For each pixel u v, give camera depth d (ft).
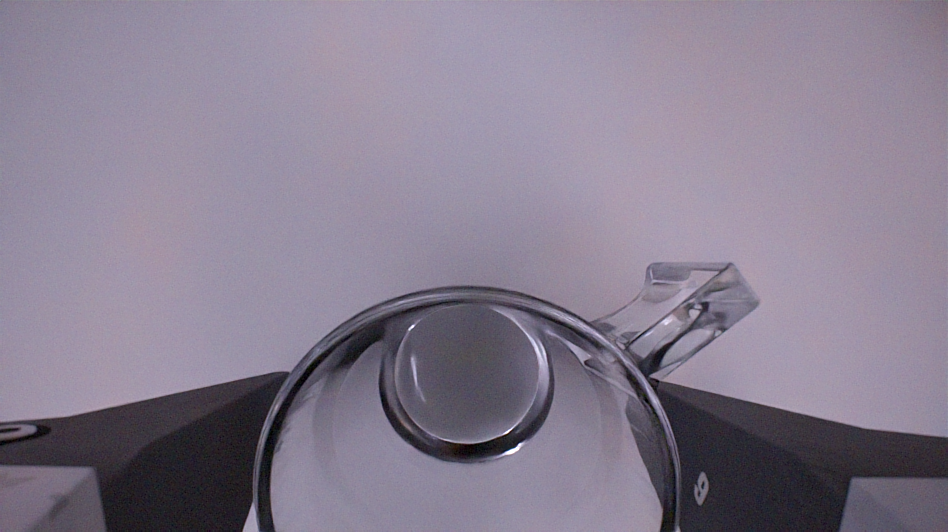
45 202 0.536
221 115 0.523
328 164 0.528
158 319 0.548
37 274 0.545
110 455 0.191
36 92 0.523
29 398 0.560
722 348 0.543
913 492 0.166
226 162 0.529
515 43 0.512
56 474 0.166
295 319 0.546
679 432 0.302
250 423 0.302
